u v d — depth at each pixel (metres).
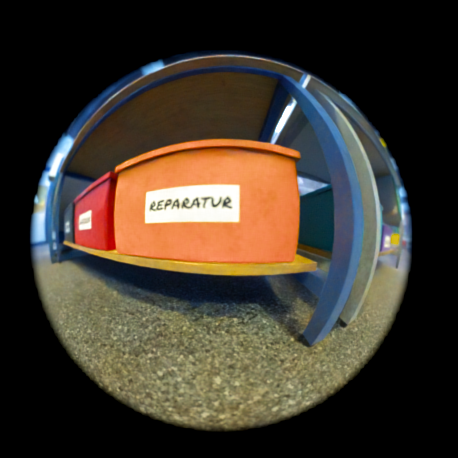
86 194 0.209
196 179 0.190
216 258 0.209
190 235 0.205
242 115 0.312
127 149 0.423
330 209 0.278
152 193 0.195
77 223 0.234
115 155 0.419
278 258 0.205
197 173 0.188
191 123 0.366
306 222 0.444
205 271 0.207
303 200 0.449
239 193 0.191
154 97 0.133
